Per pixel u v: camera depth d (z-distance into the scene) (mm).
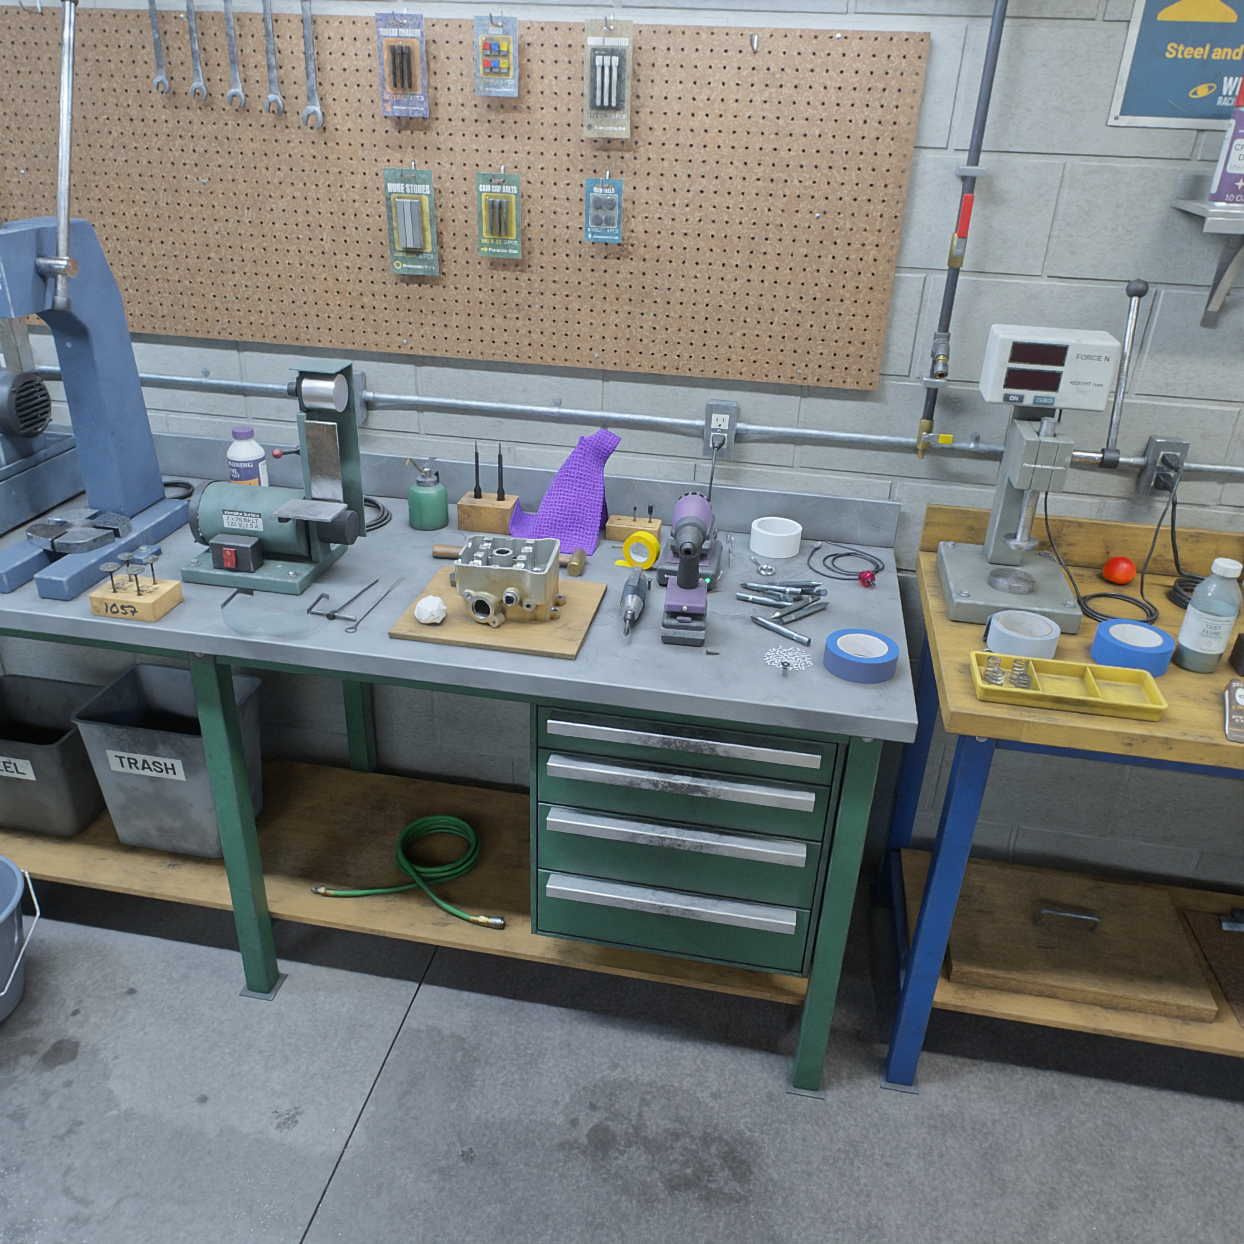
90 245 1827
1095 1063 2083
